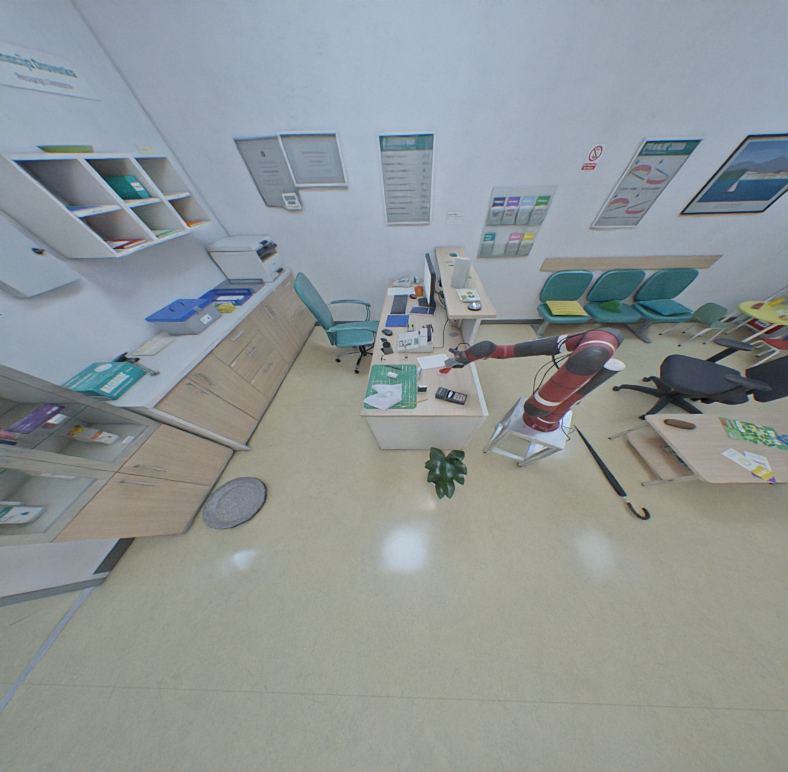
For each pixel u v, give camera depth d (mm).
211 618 1175
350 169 1732
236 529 1454
